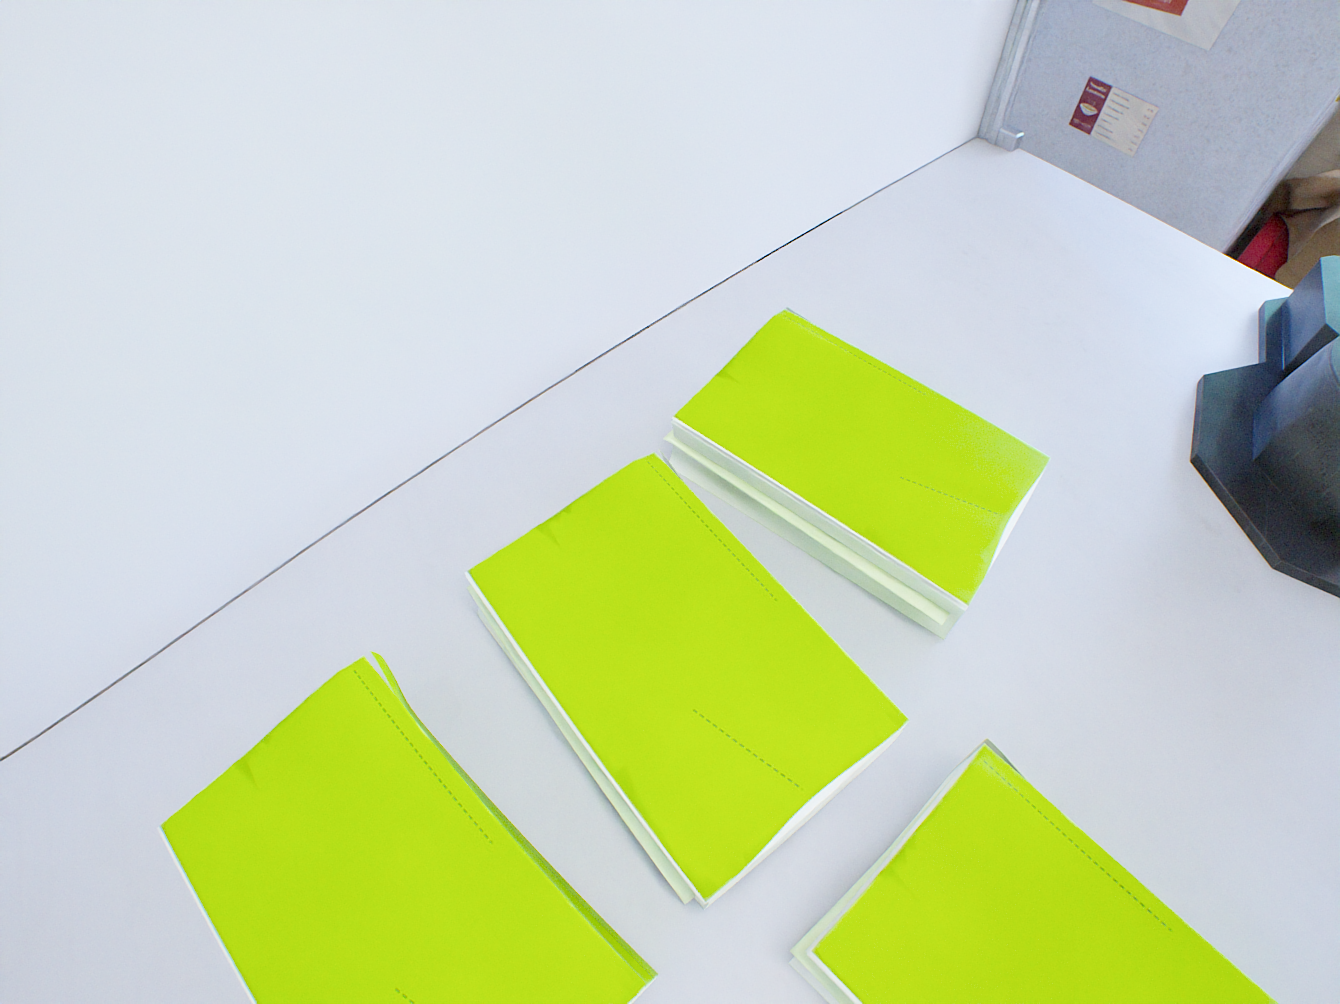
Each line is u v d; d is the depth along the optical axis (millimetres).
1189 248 583
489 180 336
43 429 251
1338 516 386
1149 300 536
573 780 327
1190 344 507
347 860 265
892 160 593
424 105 287
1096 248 575
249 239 269
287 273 291
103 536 296
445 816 276
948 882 263
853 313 512
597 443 440
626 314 476
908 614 375
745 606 332
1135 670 356
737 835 275
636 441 441
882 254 555
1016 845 269
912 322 508
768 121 451
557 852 308
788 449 387
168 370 276
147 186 230
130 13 198
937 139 626
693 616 330
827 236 566
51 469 262
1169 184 1226
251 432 325
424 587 383
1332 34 960
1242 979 239
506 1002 238
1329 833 306
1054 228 589
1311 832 306
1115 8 1123
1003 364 486
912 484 374
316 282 304
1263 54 1020
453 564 391
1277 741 332
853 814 318
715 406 404
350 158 279
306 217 282
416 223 322
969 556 349
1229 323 524
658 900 297
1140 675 355
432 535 402
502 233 362
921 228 578
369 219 304
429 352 377
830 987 259
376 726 295
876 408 403
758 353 425
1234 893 292
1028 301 528
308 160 267
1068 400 468
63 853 297
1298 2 965
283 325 305
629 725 302
